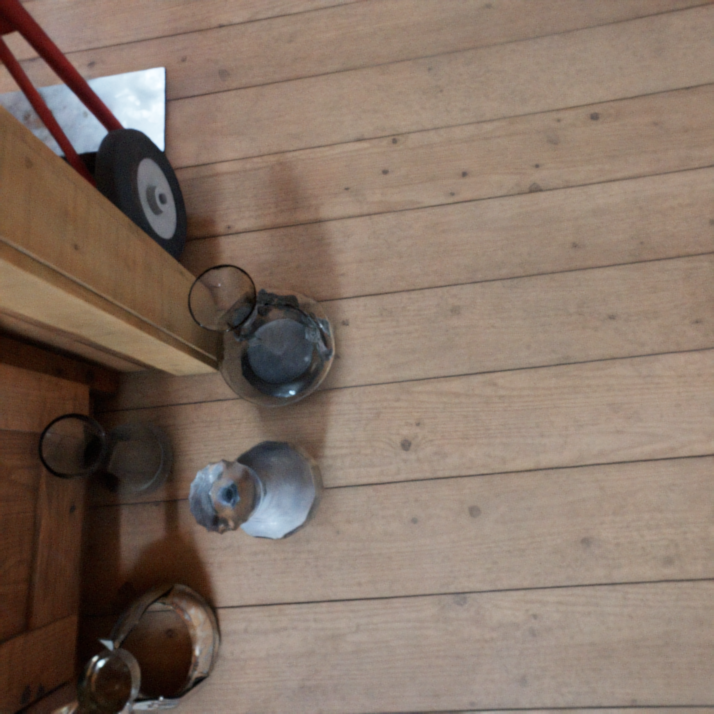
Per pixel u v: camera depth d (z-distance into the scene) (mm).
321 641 641
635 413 660
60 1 971
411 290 744
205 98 874
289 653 642
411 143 801
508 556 637
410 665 621
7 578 503
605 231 726
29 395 547
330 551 666
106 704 541
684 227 713
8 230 355
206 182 832
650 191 732
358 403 710
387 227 771
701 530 618
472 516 654
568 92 788
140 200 661
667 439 648
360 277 756
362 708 617
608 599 612
